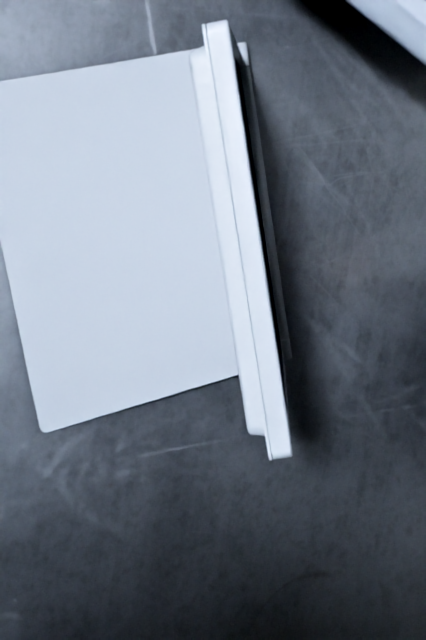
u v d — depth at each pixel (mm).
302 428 341
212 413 325
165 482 321
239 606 340
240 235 227
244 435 332
